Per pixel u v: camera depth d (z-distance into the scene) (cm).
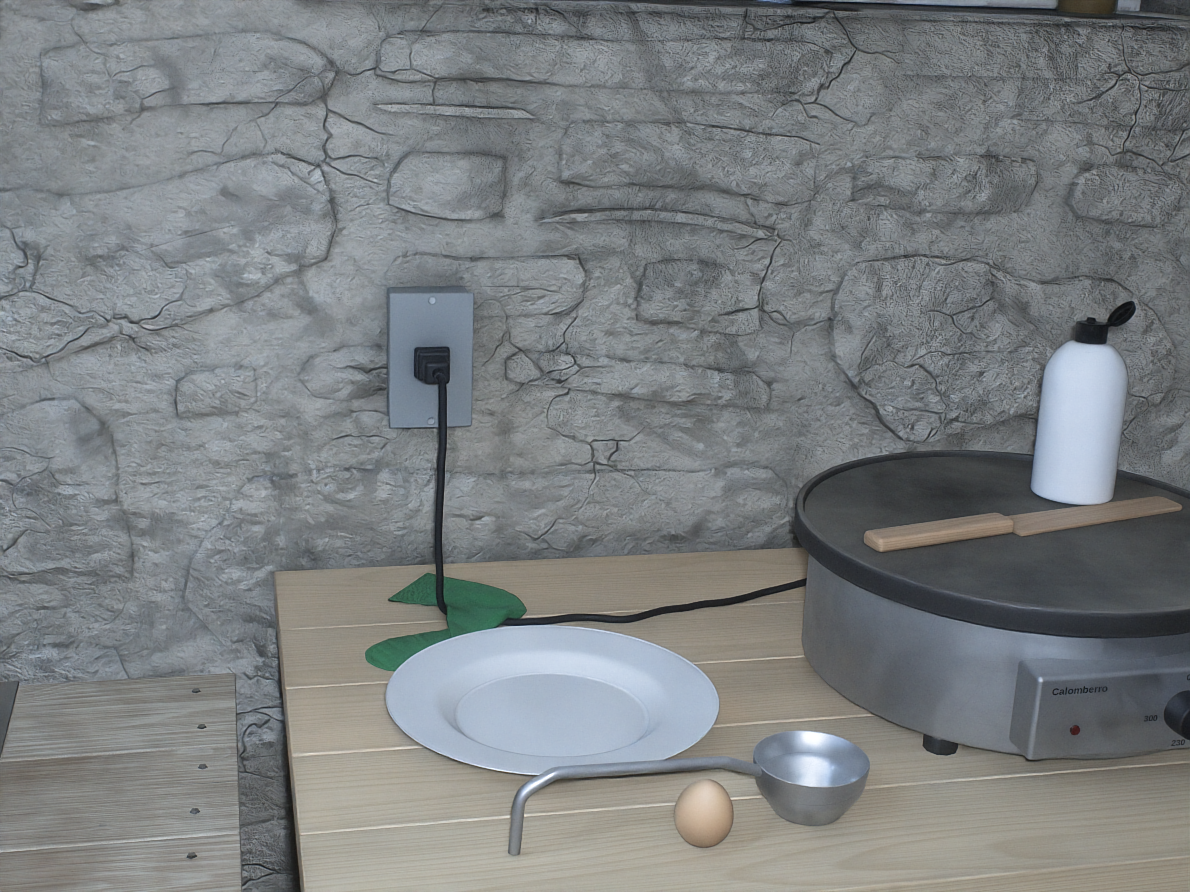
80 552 157.4
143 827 128.7
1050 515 141.6
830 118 161.3
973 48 161.4
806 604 142.9
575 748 126.8
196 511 159.2
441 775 123.2
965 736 127.6
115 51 144.0
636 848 114.5
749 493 171.7
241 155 150.0
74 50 143.4
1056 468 144.5
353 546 163.5
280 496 160.1
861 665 132.7
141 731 143.8
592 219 158.4
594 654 140.3
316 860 111.4
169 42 144.9
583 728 130.0
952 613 123.9
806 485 146.5
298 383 157.5
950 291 169.1
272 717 167.7
